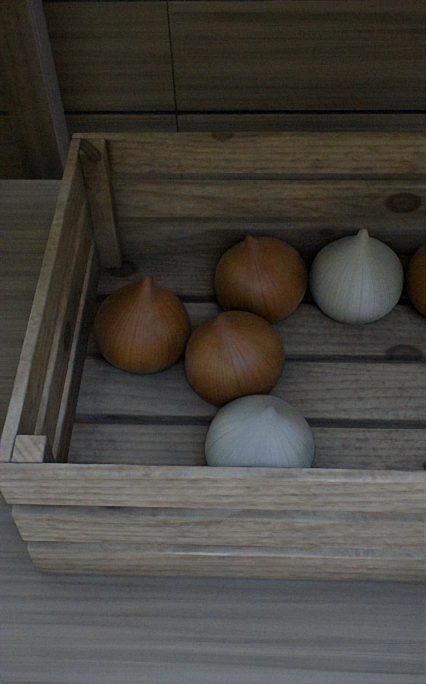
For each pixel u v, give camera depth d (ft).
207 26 2.560
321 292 2.194
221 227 2.390
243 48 2.611
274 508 1.615
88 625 1.818
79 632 1.809
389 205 2.298
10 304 2.405
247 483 1.548
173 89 2.734
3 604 1.854
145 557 1.800
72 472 1.557
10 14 2.398
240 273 2.167
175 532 1.707
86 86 2.738
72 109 2.808
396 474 1.531
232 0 2.497
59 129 2.742
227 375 1.994
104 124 2.849
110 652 1.781
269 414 1.821
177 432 2.086
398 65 2.633
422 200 2.279
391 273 2.170
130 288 2.114
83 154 2.135
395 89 2.699
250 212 2.338
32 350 1.740
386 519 1.644
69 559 1.823
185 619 1.819
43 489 1.597
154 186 2.282
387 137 2.132
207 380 2.016
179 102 2.770
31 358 1.728
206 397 2.056
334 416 2.100
